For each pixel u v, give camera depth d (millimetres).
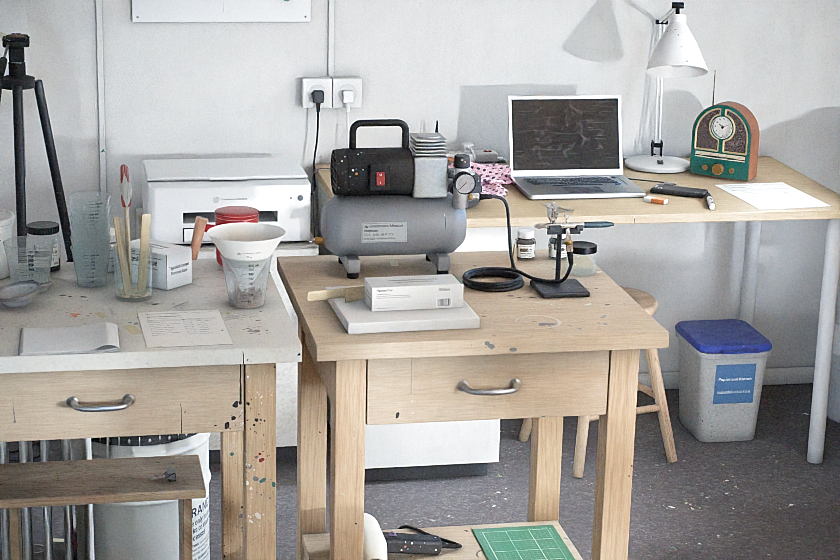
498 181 4989
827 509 4773
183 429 3187
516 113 5080
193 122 5171
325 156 5271
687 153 5483
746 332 5255
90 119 5113
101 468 3591
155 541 4117
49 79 5061
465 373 3260
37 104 4796
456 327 3255
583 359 3297
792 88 5491
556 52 5319
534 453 3872
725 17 5389
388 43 5217
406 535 3695
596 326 3293
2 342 3121
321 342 3163
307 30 5162
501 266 3678
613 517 3393
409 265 3669
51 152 4841
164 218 4760
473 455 4871
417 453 4839
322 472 3770
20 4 4991
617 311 3389
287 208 4816
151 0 5044
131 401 3143
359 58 5212
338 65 5206
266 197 4797
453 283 3307
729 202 4904
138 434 3173
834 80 5510
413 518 4651
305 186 4810
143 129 5149
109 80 5093
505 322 3304
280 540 4500
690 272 5590
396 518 4649
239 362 3129
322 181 5077
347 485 3273
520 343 3219
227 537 3768
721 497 4836
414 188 3565
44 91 5067
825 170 5584
